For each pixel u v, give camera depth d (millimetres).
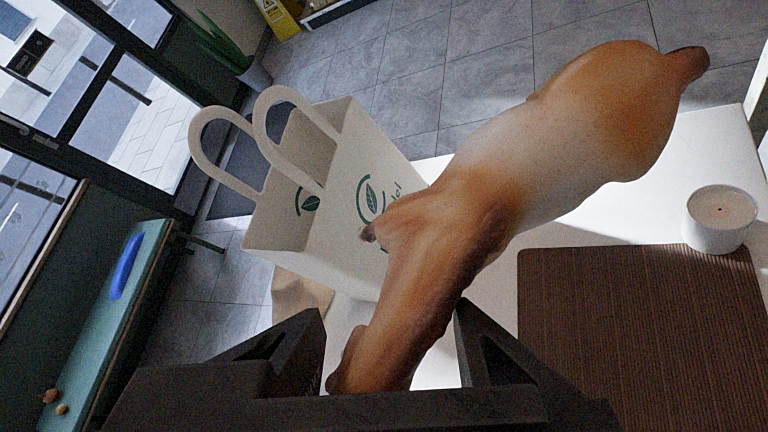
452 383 525
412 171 630
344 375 115
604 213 522
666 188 496
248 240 485
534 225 147
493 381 117
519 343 106
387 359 107
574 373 455
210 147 3083
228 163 3027
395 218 149
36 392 2025
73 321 2194
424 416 68
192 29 3054
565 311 490
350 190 484
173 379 80
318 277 542
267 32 3711
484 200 130
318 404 72
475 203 130
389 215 155
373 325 115
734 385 381
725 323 405
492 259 131
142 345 2488
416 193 157
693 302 427
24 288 1979
